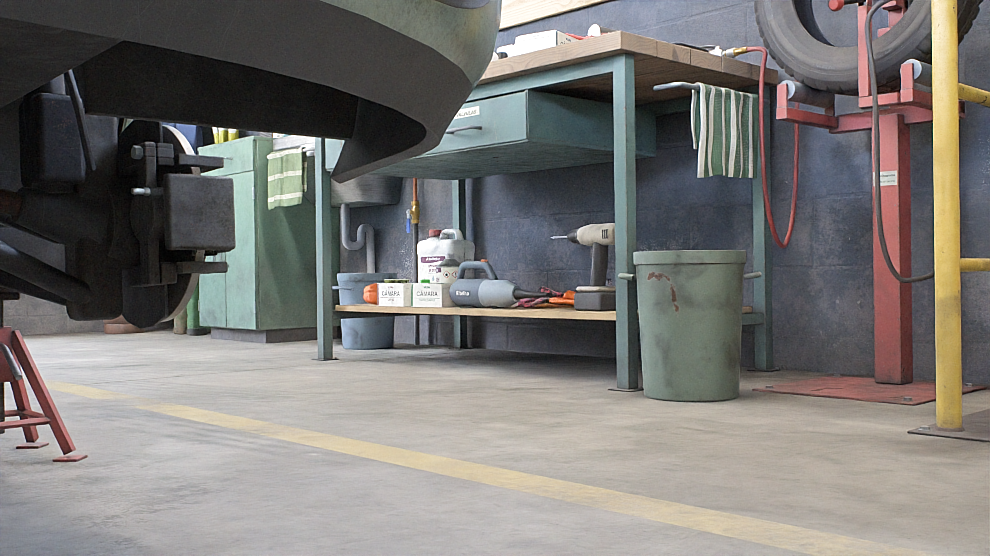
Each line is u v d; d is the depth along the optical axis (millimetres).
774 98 2909
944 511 1193
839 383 2484
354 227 4463
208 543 1090
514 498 1290
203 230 1094
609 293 2622
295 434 1829
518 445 1684
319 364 3261
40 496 1335
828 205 2788
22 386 1682
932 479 1374
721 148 2543
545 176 3593
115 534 1133
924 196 2591
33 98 1090
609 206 3372
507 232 3740
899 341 2436
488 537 1101
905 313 2453
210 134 5450
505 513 1210
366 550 1055
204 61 864
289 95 920
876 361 2479
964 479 1372
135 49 822
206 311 4567
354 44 546
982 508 1206
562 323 3537
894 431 1781
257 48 498
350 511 1230
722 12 3037
